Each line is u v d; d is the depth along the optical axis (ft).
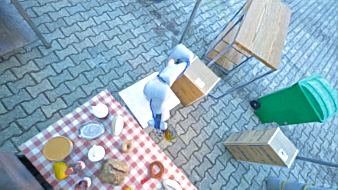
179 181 3.498
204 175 6.131
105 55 6.536
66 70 5.884
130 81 6.489
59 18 6.480
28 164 3.591
